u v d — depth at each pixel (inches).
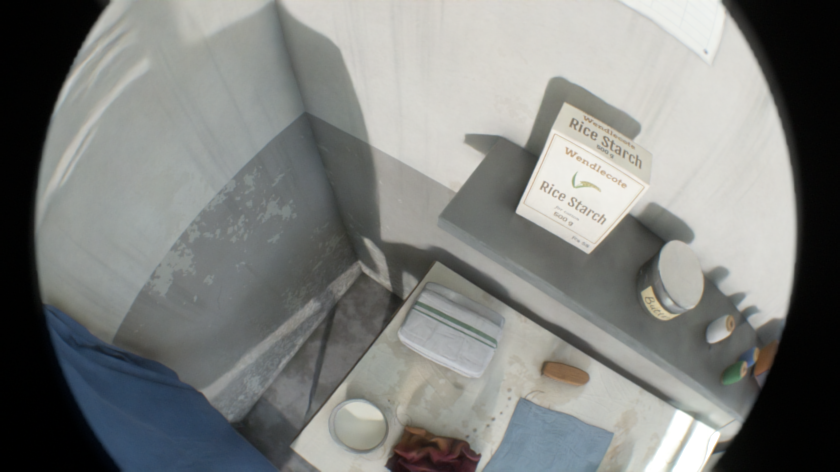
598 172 11.06
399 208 34.88
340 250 55.23
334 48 20.96
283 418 54.00
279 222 37.21
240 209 30.33
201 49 17.02
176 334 28.45
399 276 54.64
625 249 15.10
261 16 19.65
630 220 15.93
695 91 8.50
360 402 28.25
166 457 12.37
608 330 13.67
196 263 27.81
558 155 11.72
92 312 15.95
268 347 49.67
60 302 11.32
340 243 53.90
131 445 9.26
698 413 24.65
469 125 19.65
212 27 16.57
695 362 11.69
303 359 60.15
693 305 11.02
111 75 10.95
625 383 28.77
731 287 12.67
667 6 6.58
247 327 41.44
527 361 30.96
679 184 12.35
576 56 11.76
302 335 59.39
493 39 13.80
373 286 67.63
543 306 31.42
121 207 17.05
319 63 23.39
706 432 22.18
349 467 25.77
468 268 35.64
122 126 14.21
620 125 12.83
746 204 9.17
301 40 22.15
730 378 9.55
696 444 21.75
